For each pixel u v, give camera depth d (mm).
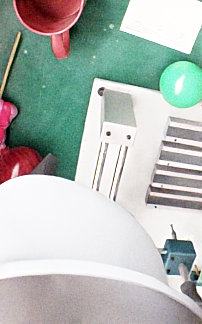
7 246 87
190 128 572
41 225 98
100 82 540
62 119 560
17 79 524
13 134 550
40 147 567
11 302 65
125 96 537
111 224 115
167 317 76
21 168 502
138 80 566
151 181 601
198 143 584
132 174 602
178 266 513
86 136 563
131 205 621
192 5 545
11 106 519
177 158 591
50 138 566
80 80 546
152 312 74
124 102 515
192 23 554
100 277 78
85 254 95
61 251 91
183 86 517
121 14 528
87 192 123
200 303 443
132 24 535
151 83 572
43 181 118
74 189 120
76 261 79
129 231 120
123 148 468
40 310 64
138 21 536
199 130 577
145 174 607
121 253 106
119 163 474
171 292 85
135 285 79
